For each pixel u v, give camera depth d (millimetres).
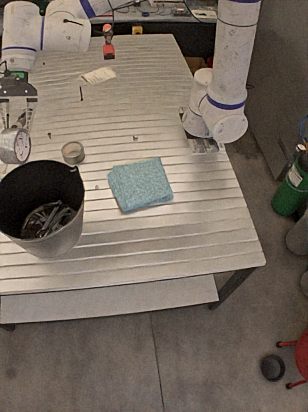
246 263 1096
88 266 1075
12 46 682
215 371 1564
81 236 1137
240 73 924
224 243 1144
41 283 1035
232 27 780
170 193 1203
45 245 941
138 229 1173
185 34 2758
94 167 1313
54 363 1563
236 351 1622
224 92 1002
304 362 1320
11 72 726
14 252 1093
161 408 1458
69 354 1594
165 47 1911
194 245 1130
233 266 1089
